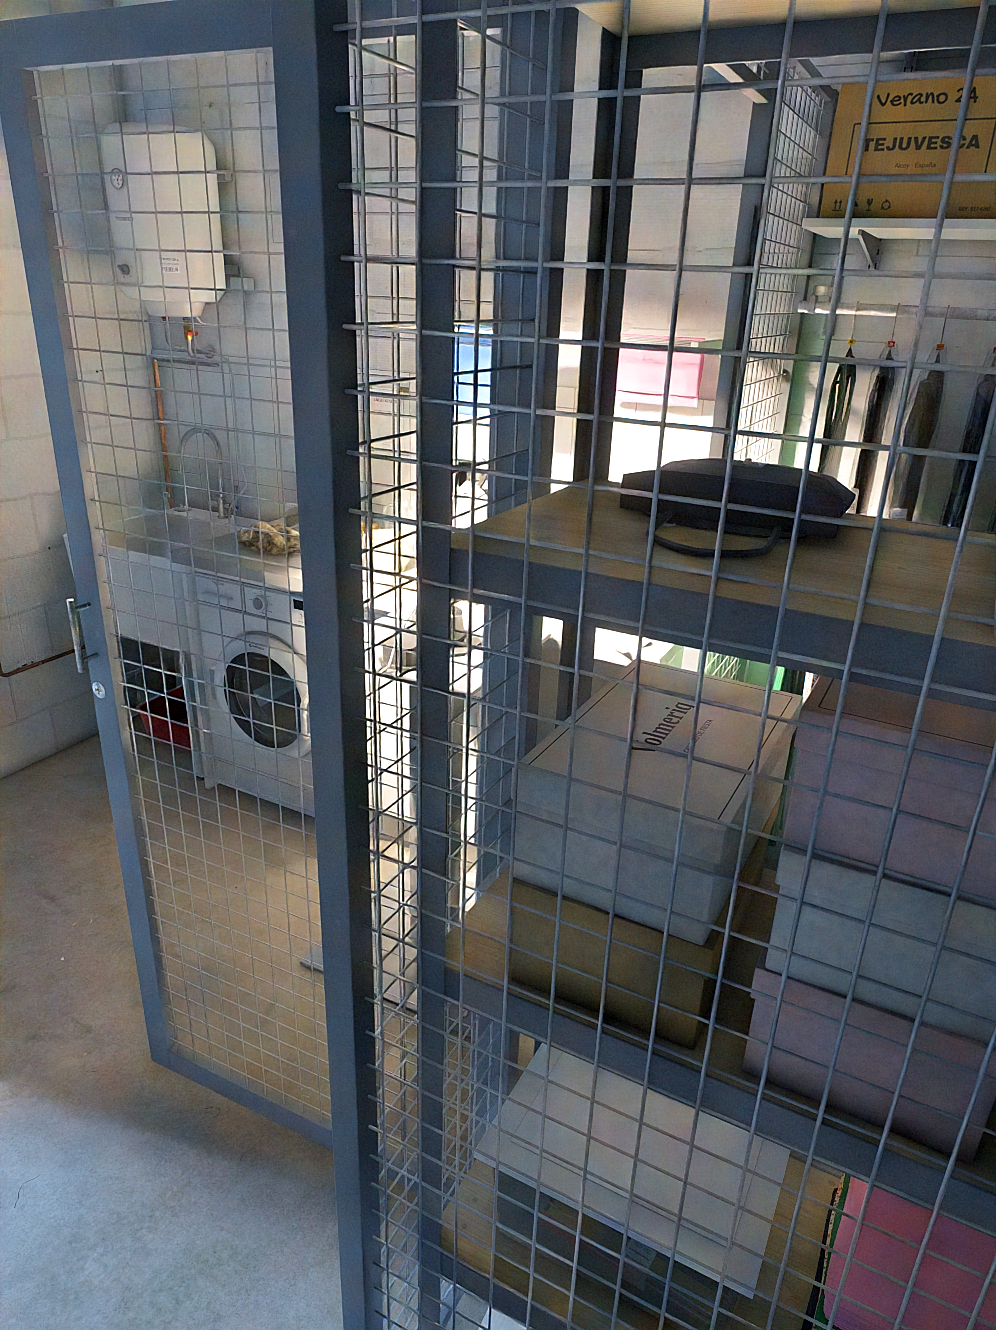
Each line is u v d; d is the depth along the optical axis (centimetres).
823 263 227.8
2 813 304.8
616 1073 88.7
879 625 62.7
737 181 54.5
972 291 215.1
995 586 72.4
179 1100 201.6
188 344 308.0
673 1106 116.7
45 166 134.9
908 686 62.9
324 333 69.6
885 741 61.8
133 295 292.7
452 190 66.1
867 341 229.3
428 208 67.4
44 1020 221.6
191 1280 165.7
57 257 139.7
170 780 328.8
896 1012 74.5
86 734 355.5
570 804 82.7
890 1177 77.5
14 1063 209.3
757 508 60.6
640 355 248.2
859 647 63.6
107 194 283.9
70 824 300.3
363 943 95.5
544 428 108.2
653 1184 106.4
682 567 64.5
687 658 211.8
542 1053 124.2
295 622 279.5
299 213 67.1
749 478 83.5
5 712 321.5
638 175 241.4
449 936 100.2
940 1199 71.6
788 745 103.2
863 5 77.8
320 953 245.6
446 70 63.4
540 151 96.7
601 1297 109.5
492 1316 128.4
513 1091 118.1
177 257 285.7
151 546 351.7
